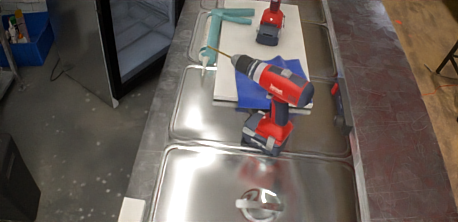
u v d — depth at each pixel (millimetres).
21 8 2575
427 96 2911
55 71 2379
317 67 1256
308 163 981
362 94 757
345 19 952
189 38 1304
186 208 863
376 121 707
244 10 1364
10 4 2544
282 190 919
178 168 936
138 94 2297
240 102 1084
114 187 1844
